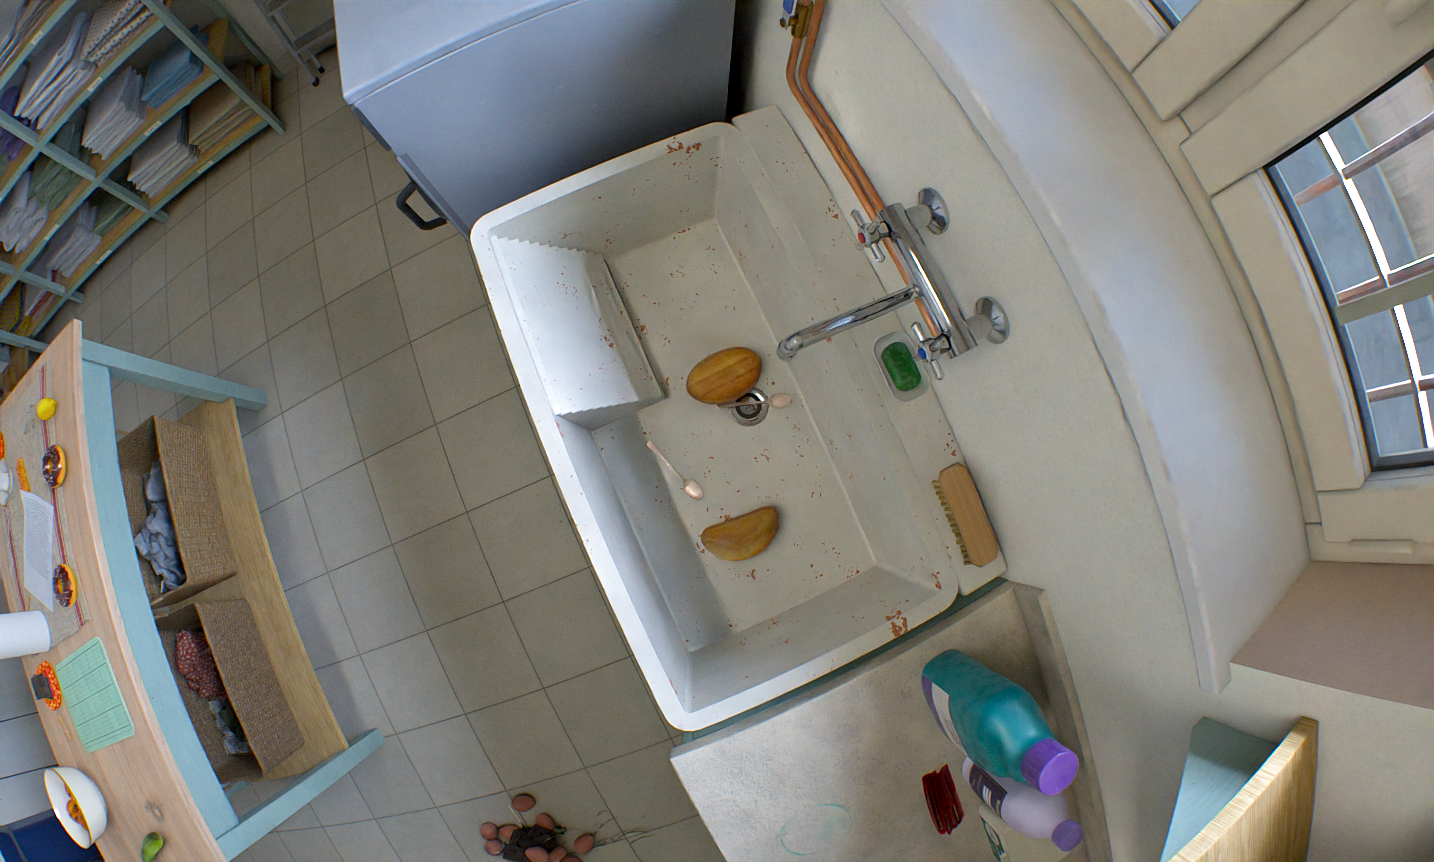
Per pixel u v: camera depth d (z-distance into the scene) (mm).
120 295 1739
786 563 1061
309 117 1855
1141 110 416
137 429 1202
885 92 588
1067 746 678
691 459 1091
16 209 1096
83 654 682
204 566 1224
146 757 657
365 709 1508
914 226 596
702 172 970
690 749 715
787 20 624
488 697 1528
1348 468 281
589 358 943
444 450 1647
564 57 664
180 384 1228
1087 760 630
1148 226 406
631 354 1048
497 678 1539
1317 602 301
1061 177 411
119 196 1470
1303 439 336
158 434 1200
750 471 1088
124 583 804
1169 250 403
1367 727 165
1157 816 470
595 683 1542
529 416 1665
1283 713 266
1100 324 401
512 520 1616
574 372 897
